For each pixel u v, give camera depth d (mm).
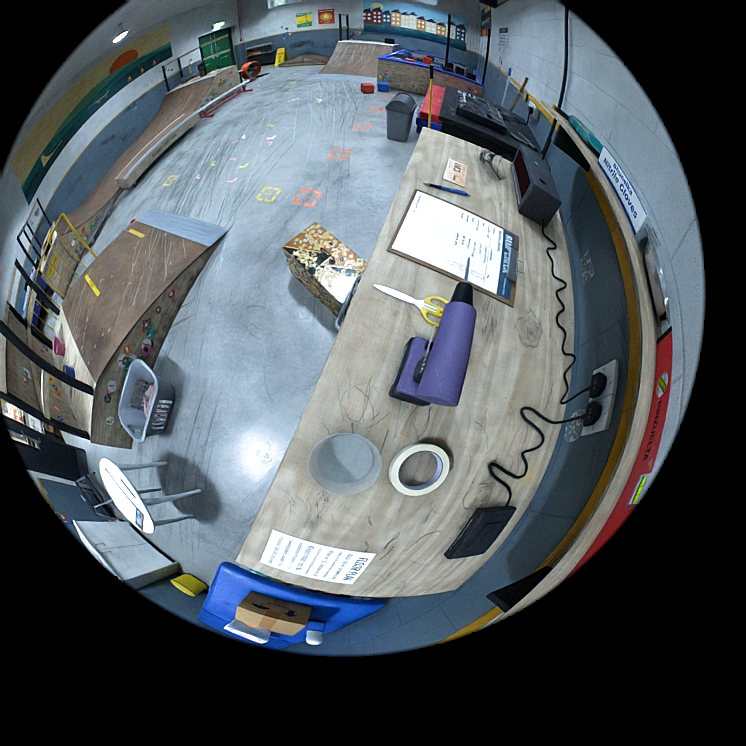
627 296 237
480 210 625
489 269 538
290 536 301
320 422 418
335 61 3530
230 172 2091
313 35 3521
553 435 353
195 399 1248
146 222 1805
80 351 835
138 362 1072
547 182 527
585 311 435
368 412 425
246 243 1704
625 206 152
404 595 161
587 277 450
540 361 440
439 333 288
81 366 789
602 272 369
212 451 1114
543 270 542
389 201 1839
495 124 761
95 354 877
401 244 568
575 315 486
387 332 488
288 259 1417
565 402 355
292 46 3941
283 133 2358
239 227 1772
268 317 1470
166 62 2139
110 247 1530
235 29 2952
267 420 1217
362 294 523
